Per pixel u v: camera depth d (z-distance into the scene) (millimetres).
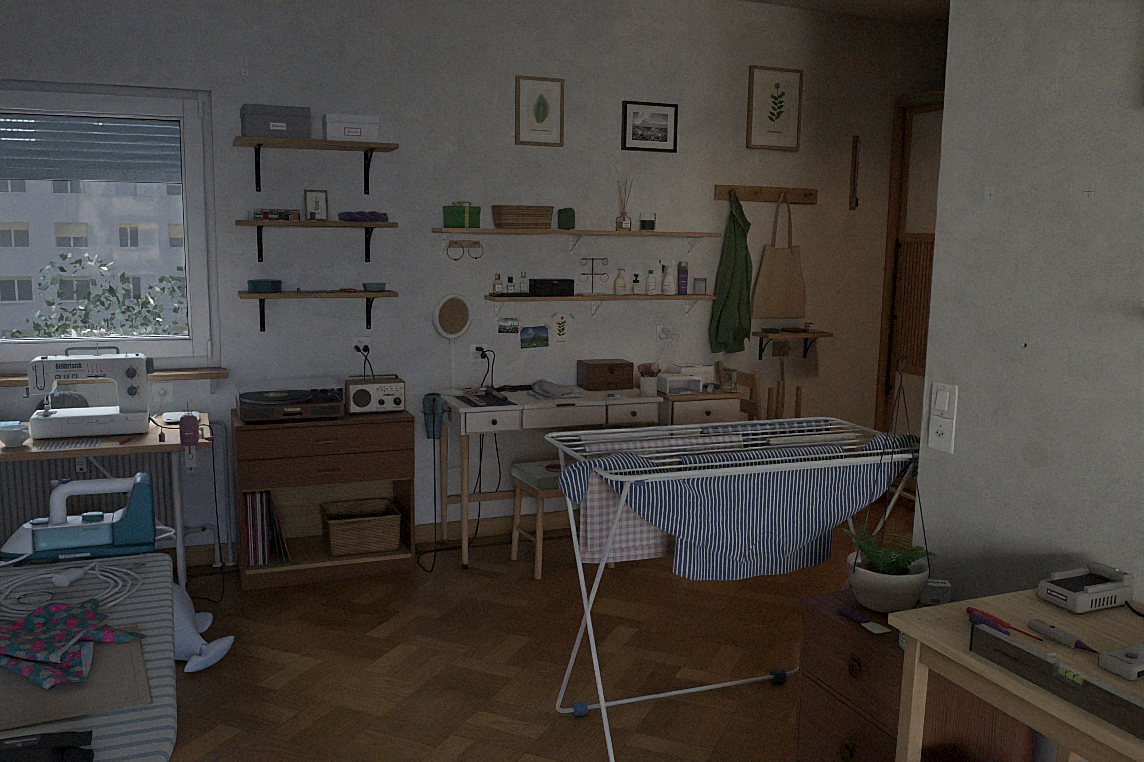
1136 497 1983
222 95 4115
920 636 1810
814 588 4199
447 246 4579
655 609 3938
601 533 2705
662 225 4978
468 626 3737
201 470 4320
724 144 5039
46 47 3843
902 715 1896
